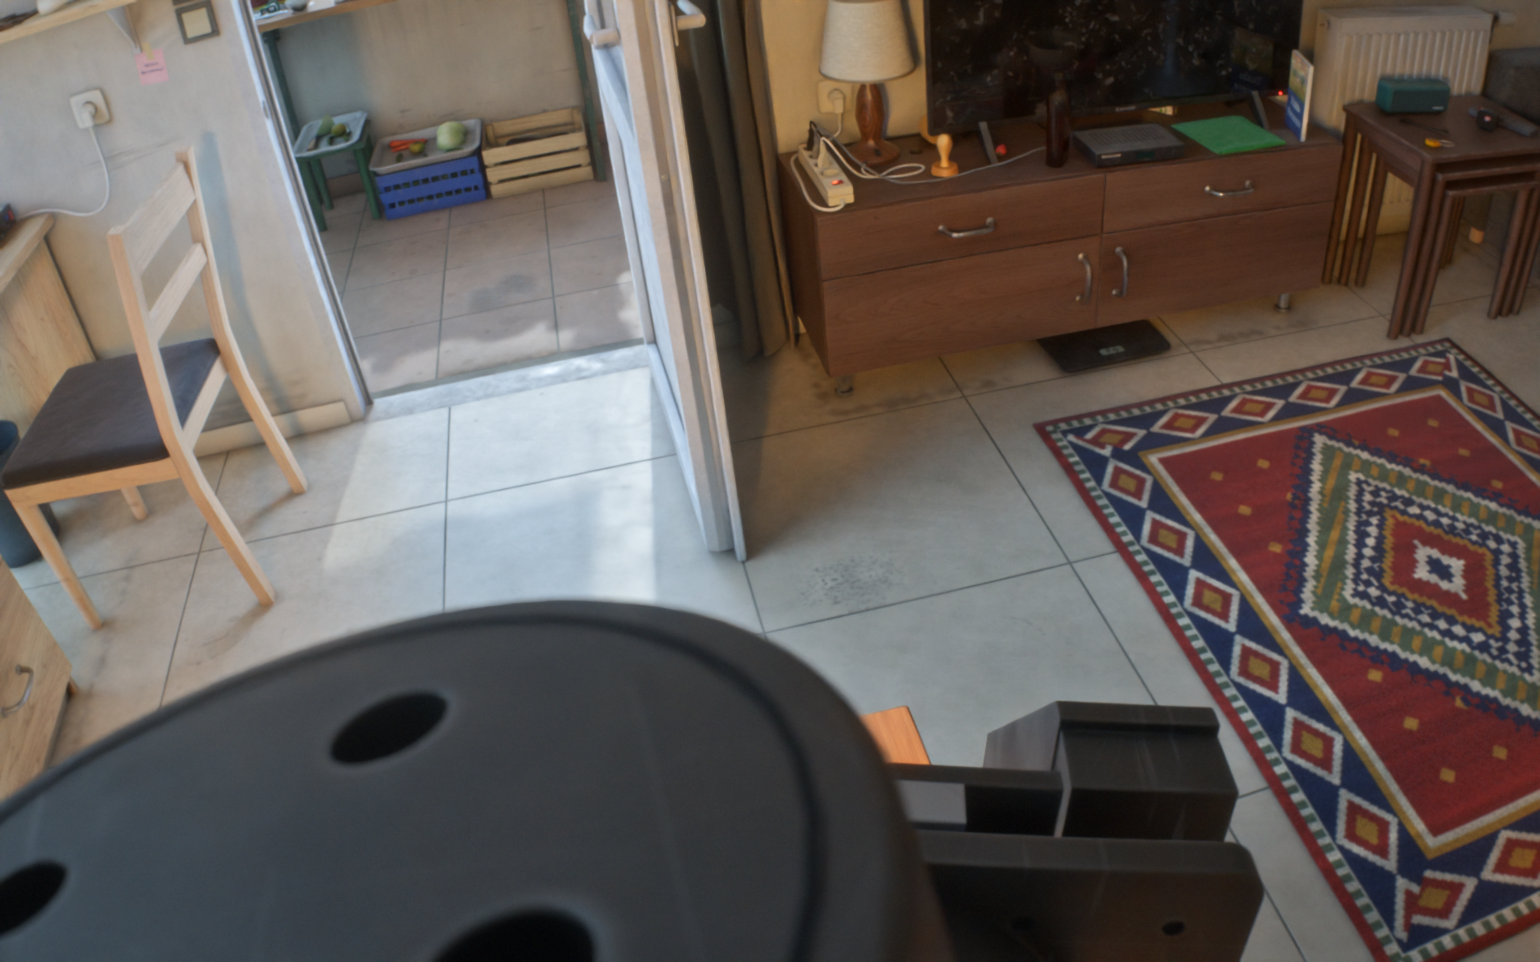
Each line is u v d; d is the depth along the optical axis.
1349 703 1.763
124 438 1.964
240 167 2.290
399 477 2.528
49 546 2.033
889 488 2.345
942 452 2.427
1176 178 2.390
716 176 2.398
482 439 2.620
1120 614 1.998
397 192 3.692
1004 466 2.370
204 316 2.473
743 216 2.538
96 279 2.345
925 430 2.496
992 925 0.134
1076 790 0.151
